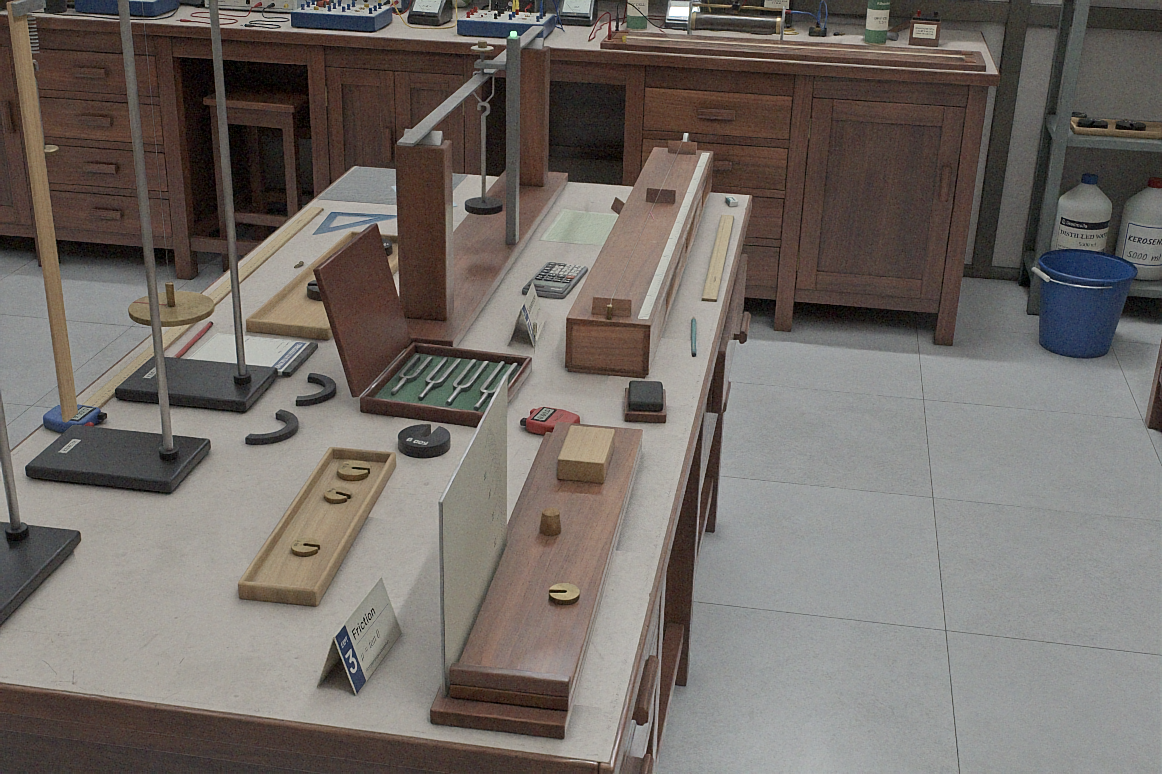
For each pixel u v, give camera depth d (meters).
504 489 1.668
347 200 3.028
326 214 2.940
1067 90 4.477
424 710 1.456
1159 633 3.068
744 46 4.315
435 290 2.341
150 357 2.236
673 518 1.830
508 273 2.646
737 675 2.891
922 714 2.790
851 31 4.700
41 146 1.716
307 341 2.327
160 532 1.763
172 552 1.721
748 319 2.902
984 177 4.979
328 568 1.657
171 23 4.518
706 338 2.383
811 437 3.892
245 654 1.536
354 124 4.565
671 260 2.460
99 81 4.645
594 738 1.422
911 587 3.211
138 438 1.950
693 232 2.800
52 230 1.759
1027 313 4.783
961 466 3.758
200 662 1.520
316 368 2.229
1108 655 2.989
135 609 1.608
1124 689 2.882
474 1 5.039
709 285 2.598
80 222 4.859
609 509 1.772
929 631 3.053
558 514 1.706
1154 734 2.752
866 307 4.805
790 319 4.566
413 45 4.395
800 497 3.581
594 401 2.145
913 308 4.496
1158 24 4.668
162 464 1.883
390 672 1.513
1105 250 5.012
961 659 2.962
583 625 1.539
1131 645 3.024
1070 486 3.672
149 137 4.693
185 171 4.743
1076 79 4.460
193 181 4.905
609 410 2.117
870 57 4.213
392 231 2.851
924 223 4.381
